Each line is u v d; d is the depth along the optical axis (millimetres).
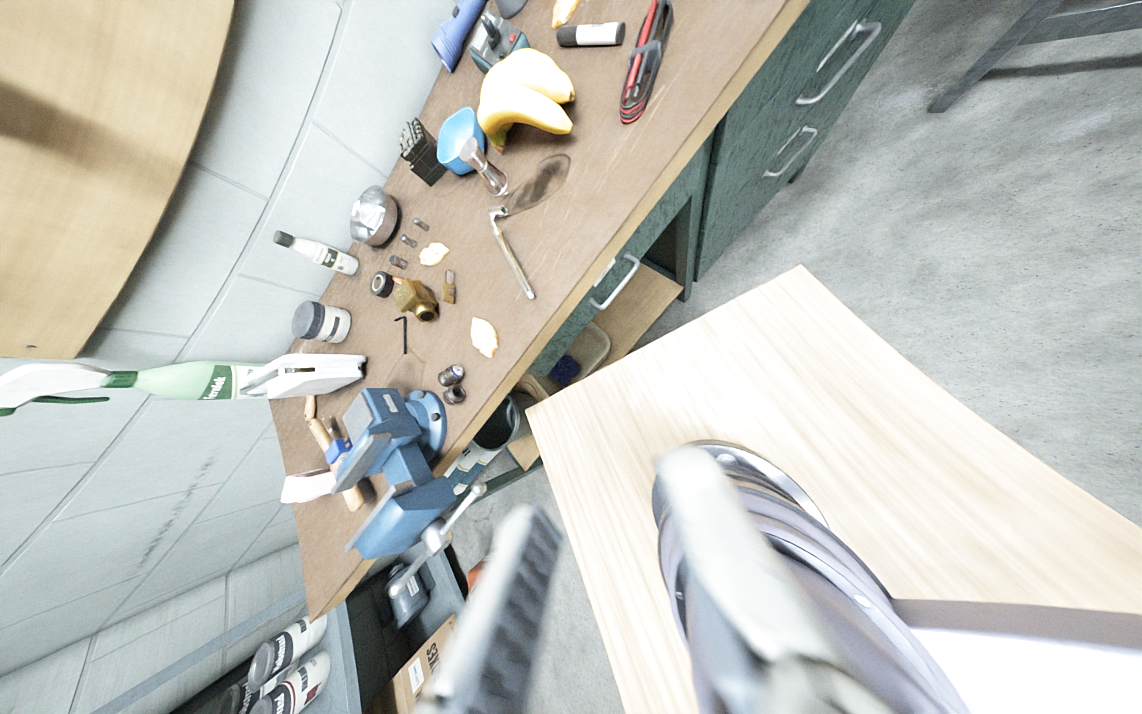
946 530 309
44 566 817
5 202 465
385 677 1250
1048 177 807
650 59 358
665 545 256
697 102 336
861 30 516
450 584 1299
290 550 1360
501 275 444
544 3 493
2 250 485
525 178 455
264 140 541
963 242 832
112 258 526
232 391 655
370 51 558
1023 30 767
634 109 363
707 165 488
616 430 473
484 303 452
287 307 714
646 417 454
